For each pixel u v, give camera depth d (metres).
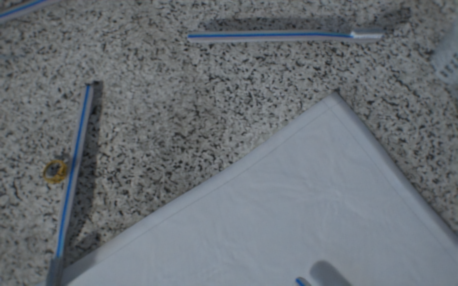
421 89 0.593
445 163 0.574
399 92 0.590
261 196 0.552
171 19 0.593
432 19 0.615
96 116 0.561
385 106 0.585
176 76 0.578
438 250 0.550
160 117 0.566
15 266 0.520
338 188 0.559
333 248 0.544
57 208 0.536
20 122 0.555
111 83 0.571
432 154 0.576
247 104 0.575
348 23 0.606
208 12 0.598
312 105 0.580
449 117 0.587
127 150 0.555
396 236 0.551
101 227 0.535
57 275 0.514
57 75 0.569
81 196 0.541
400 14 0.613
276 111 0.576
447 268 0.546
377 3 0.615
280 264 0.537
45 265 0.522
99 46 0.580
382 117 0.582
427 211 0.559
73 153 0.544
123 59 0.578
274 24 0.600
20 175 0.542
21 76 0.566
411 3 0.618
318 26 0.603
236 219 0.544
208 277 0.529
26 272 0.520
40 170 0.544
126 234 0.534
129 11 0.592
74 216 0.535
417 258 0.547
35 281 0.518
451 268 0.547
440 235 0.554
